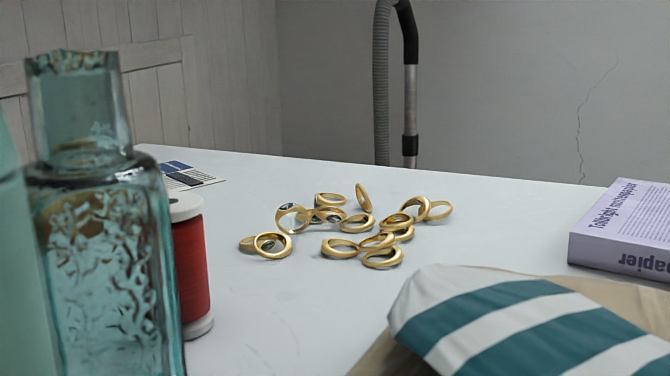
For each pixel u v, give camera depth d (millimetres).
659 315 222
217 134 1767
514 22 1715
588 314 184
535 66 1725
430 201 390
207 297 273
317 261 340
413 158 1766
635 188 382
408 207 414
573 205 409
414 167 1775
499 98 1787
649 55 1611
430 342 176
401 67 1873
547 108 1744
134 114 1442
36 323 135
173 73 1549
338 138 2019
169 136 1560
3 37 1141
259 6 1896
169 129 1557
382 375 191
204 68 1683
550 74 1716
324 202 416
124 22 1405
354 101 1962
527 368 161
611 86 1665
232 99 1816
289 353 258
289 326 278
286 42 1996
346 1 1882
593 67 1670
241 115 1867
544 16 1681
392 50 1869
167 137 1554
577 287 241
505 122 1799
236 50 1809
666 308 227
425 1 1792
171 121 1561
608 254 316
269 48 1971
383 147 1556
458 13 1766
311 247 357
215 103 1744
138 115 1454
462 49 1789
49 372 140
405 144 1753
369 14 1866
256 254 350
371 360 199
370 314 286
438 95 1853
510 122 1794
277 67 2027
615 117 1683
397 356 201
